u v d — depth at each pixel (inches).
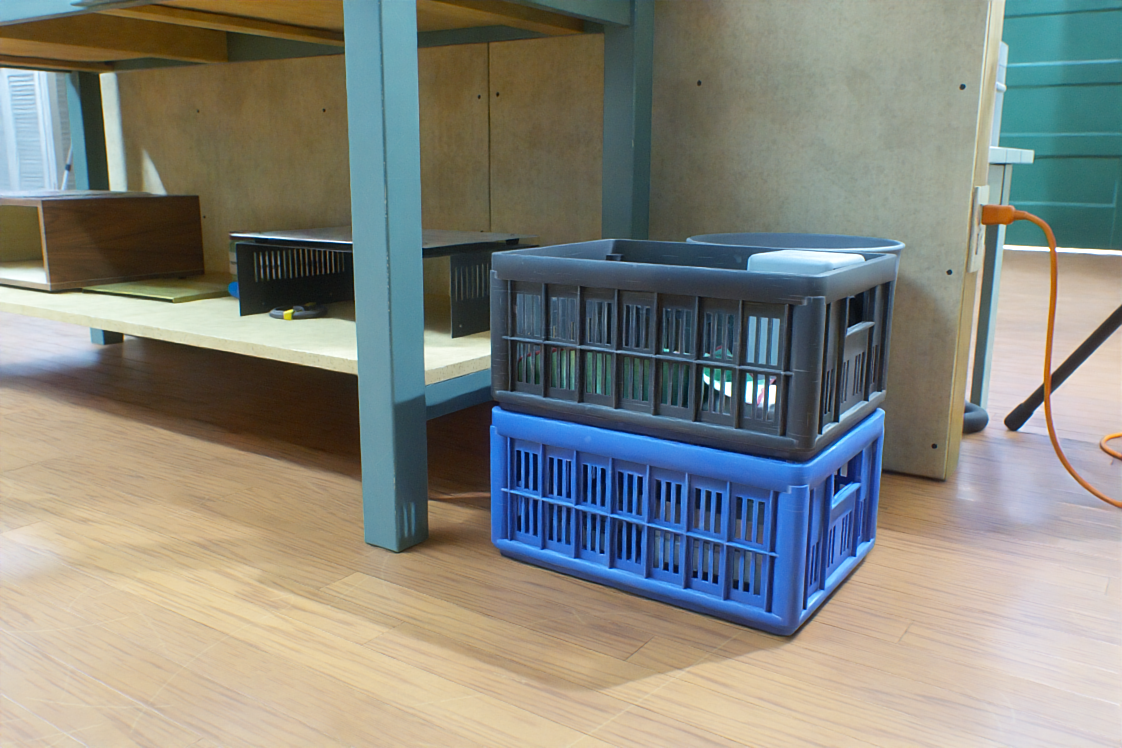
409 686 31.79
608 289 36.89
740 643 34.80
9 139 255.49
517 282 39.19
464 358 45.78
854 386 38.01
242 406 67.99
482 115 65.65
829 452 35.33
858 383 38.34
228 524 45.85
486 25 58.03
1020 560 42.32
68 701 30.77
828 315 33.21
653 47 55.51
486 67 64.77
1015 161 59.37
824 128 52.74
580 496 39.29
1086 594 38.99
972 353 89.20
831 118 52.44
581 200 62.36
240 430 61.92
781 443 33.79
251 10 52.91
